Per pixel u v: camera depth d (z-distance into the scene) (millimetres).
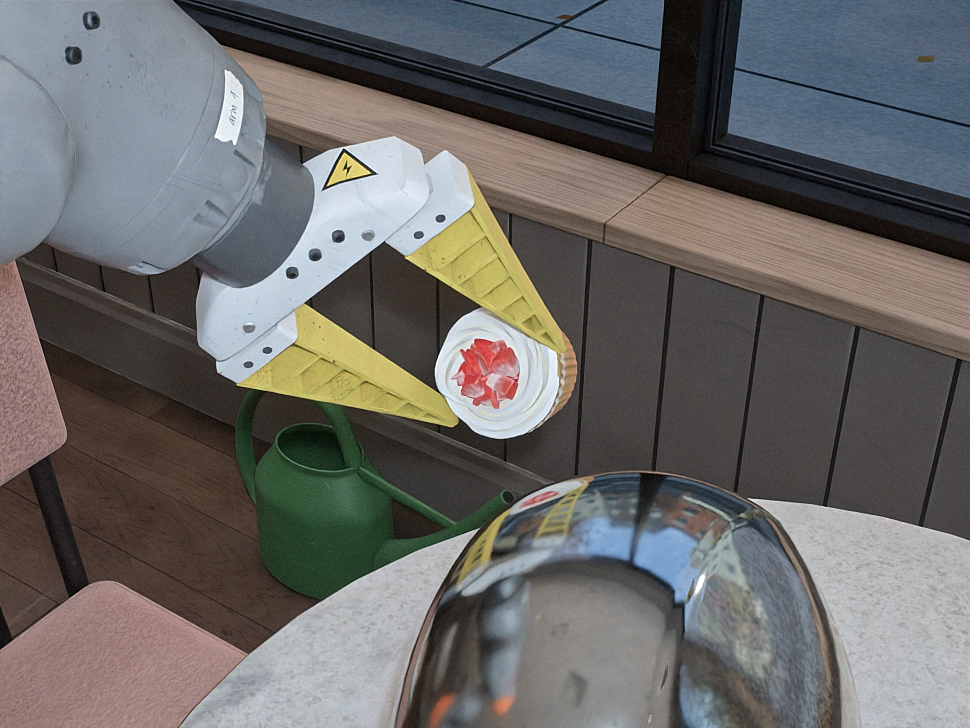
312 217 589
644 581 518
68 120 472
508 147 1807
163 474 2180
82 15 474
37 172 459
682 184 1724
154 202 525
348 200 585
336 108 1903
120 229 529
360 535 1884
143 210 525
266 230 576
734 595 530
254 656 836
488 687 505
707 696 501
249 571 2000
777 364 1637
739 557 546
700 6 1619
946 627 860
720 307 1646
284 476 1890
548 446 1914
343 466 2008
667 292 1682
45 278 2409
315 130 1846
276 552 1950
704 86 1693
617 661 497
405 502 1847
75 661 1226
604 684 493
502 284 663
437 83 1923
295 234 585
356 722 794
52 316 2441
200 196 534
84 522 2085
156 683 1205
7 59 448
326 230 590
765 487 1731
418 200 590
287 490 1887
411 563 904
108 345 2383
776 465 1706
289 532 1907
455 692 512
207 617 1924
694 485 583
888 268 1559
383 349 2016
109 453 2223
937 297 1509
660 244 1610
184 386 2311
